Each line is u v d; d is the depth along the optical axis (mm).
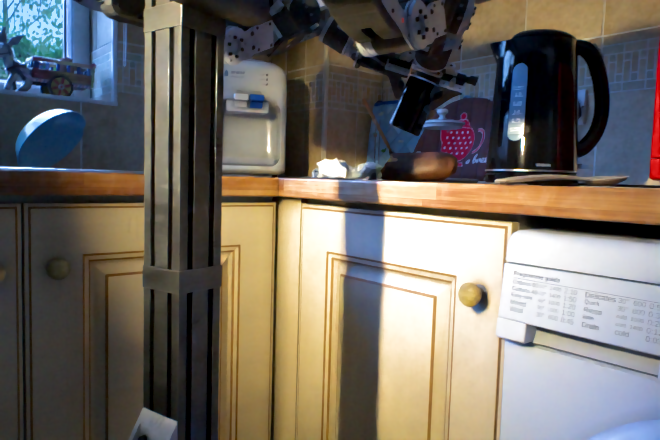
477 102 1528
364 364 1016
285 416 1221
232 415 1179
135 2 634
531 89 946
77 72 1504
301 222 1163
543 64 940
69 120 1298
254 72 1487
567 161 952
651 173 850
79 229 948
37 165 1290
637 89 1248
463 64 1610
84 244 955
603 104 990
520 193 728
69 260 942
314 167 1762
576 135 970
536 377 723
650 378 617
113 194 952
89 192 925
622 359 640
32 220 901
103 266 989
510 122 966
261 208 1181
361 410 1026
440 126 1283
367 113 1833
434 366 893
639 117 1245
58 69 1471
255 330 1195
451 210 878
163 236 595
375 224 984
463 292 796
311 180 1076
